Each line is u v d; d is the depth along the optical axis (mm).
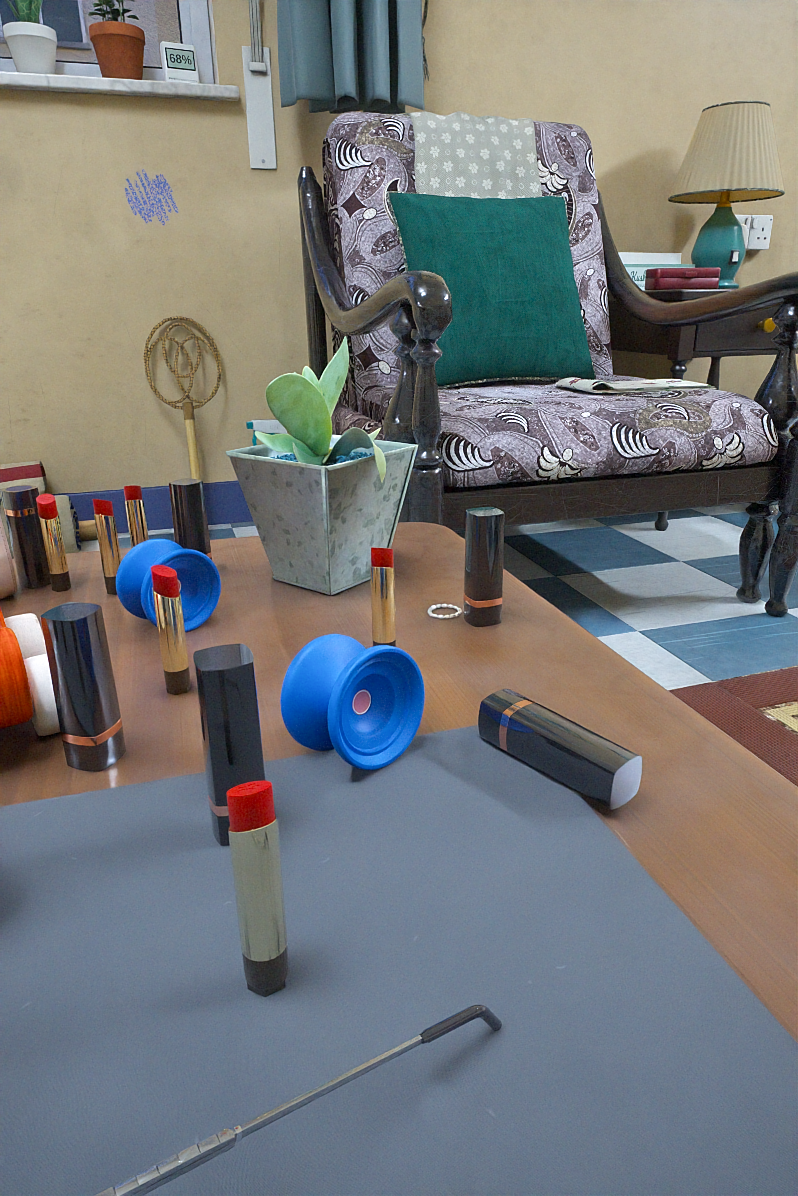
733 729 1014
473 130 1592
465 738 376
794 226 2214
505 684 437
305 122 1768
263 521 581
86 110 1642
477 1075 212
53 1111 204
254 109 1726
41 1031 227
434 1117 201
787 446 1329
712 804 331
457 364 1462
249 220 1802
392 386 1535
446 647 485
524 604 552
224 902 275
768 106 1847
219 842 303
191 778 347
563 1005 233
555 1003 234
